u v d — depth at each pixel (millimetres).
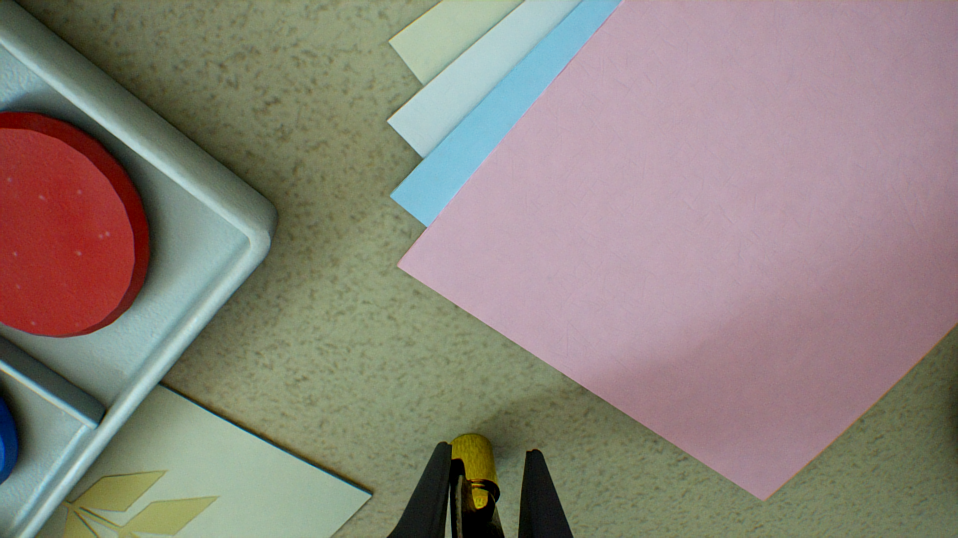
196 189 107
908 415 165
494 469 146
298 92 114
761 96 117
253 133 116
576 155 120
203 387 140
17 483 143
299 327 135
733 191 126
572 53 112
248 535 160
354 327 136
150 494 151
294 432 147
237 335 135
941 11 112
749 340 143
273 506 156
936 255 137
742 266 134
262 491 153
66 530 155
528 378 146
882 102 120
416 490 130
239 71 111
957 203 132
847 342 146
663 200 125
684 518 173
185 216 118
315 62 112
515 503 164
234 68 111
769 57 114
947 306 145
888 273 138
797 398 152
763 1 109
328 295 132
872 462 172
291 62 111
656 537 175
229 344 135
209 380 139
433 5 109
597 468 161
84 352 129
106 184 107
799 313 141
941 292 142
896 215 132
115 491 150
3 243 110
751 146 122
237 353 137
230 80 111
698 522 174
